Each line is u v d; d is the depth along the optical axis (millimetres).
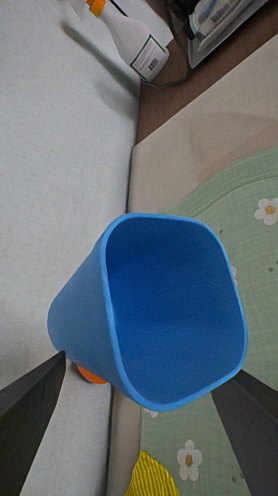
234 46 389
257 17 368
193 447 245
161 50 525
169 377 91
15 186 347
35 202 363
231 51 391
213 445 231
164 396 74
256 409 73
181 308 126
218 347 103
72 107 458
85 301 83
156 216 90
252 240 261
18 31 415
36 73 420
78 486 309
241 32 386
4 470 68
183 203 357
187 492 237
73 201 410
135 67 542
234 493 207
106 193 466
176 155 405
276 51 309
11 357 293
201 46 411
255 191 275
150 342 134
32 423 82
